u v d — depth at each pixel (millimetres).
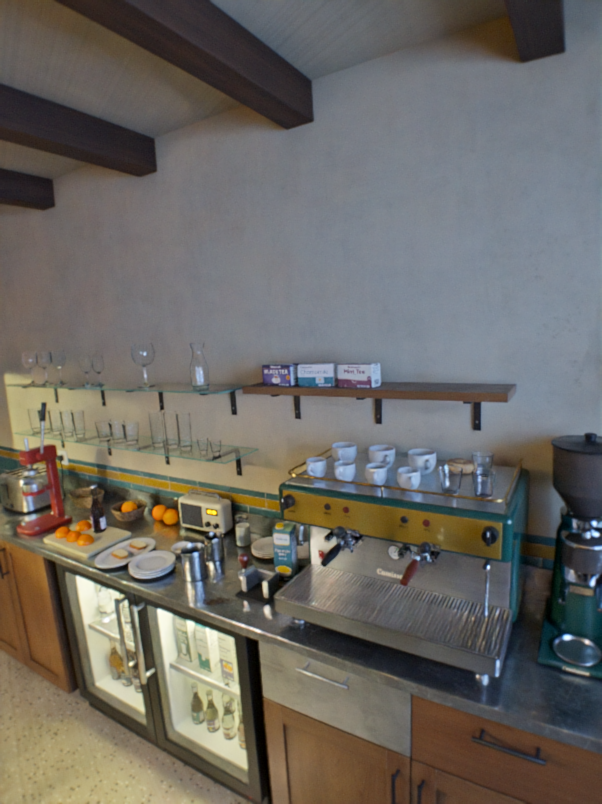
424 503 1226
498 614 1312
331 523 1363
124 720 2012
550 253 1362
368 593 1496
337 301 1745
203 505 2118
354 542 1365
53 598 2140
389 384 1616
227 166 1898
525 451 1490
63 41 1309
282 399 1945
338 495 1342
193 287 2096
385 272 1633
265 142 1790
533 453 1478
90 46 1348
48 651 2256
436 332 1576
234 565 1840
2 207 2801
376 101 1547
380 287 1651
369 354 1714
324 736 1387
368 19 1310
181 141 2000
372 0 1225
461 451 1597
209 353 2110
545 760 1008
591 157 1266
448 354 1567
